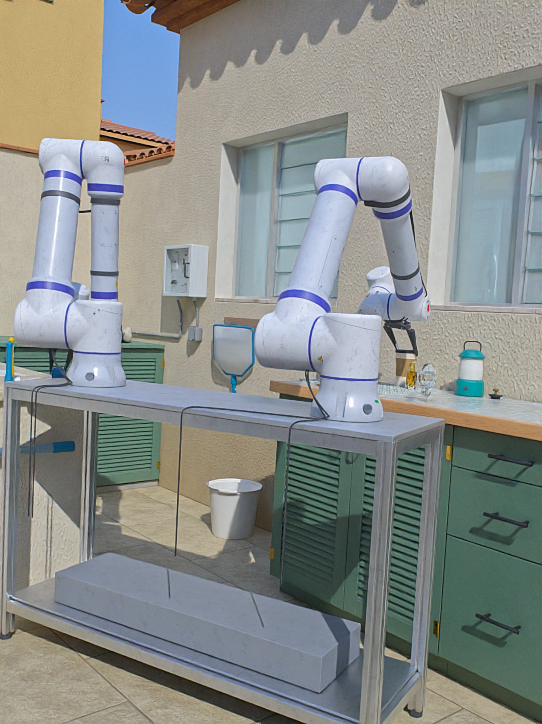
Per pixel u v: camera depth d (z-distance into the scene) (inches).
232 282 167.39
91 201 101.11
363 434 68.78
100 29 274.96
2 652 92.78
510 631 81.39
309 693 75.55
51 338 93.77
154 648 83.89
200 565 128.16
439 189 118.42
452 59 114.56
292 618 84.46
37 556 109.75
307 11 140.38
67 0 265.81
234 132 158.64
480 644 86.36
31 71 259.74
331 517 105.85
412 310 102.42
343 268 133.28
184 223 174.18
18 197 182.90
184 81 173.84
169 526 149.91
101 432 171.28
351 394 75.10
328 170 89.13
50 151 98.51
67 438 111.16
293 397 111.97
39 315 93.26
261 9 151.22
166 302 180.66
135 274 192.56
